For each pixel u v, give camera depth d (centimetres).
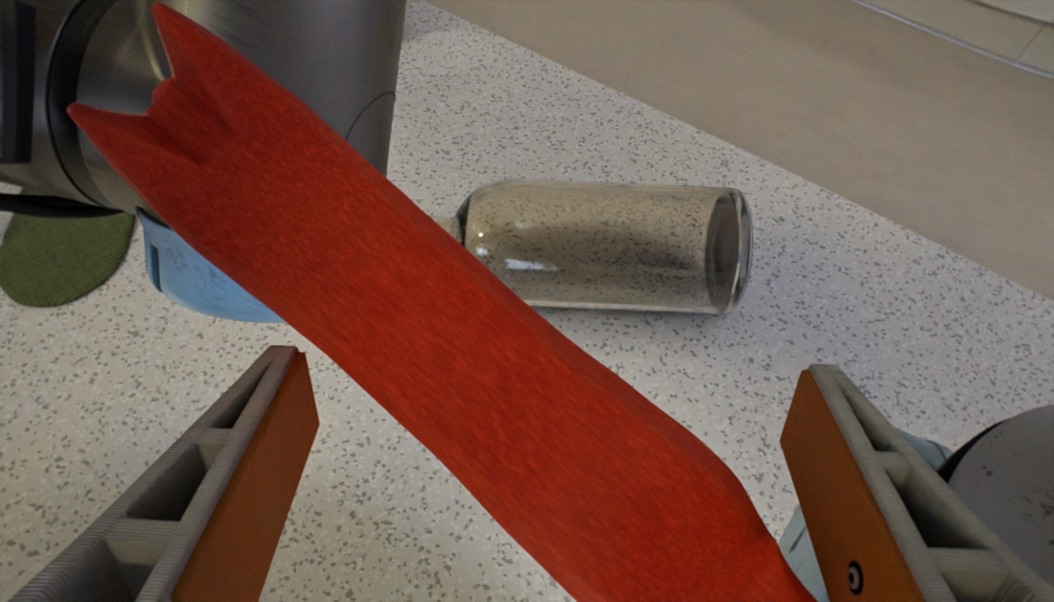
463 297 8.7
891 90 174.8
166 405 38.9
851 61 180.6
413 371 8.6
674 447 7.8
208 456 8.1
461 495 36.8
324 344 9.0
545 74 56.6
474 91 55.0
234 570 7.5
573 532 7.7
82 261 43.7
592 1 189.9
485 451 8.1
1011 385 42.1
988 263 144.1
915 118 169.1
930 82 177.6
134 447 37.4
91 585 6.7
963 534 7.1
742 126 164.2
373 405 39.5
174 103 8.7
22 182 18.6
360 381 8.9
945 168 159.7
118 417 38.3
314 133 8.8
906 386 41.7
